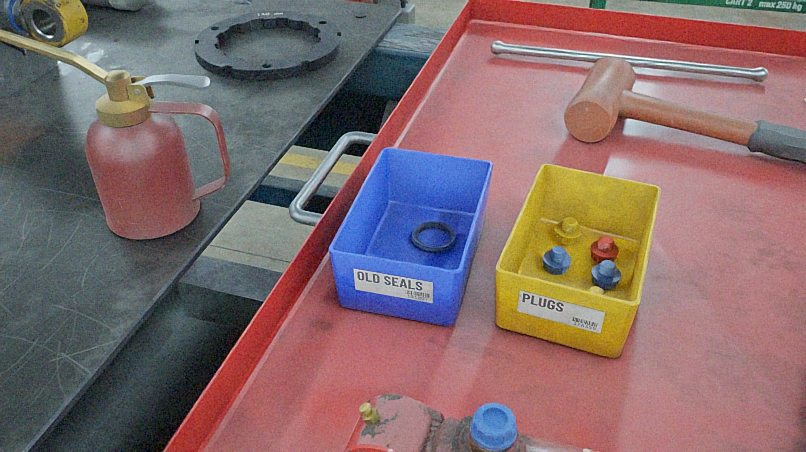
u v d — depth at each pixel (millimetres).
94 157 569
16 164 707
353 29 971
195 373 1133
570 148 740
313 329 538
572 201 613
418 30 993
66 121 775
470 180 622
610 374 502
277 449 455
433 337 531
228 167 612
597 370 505
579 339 509
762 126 707
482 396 487
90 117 781
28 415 466
